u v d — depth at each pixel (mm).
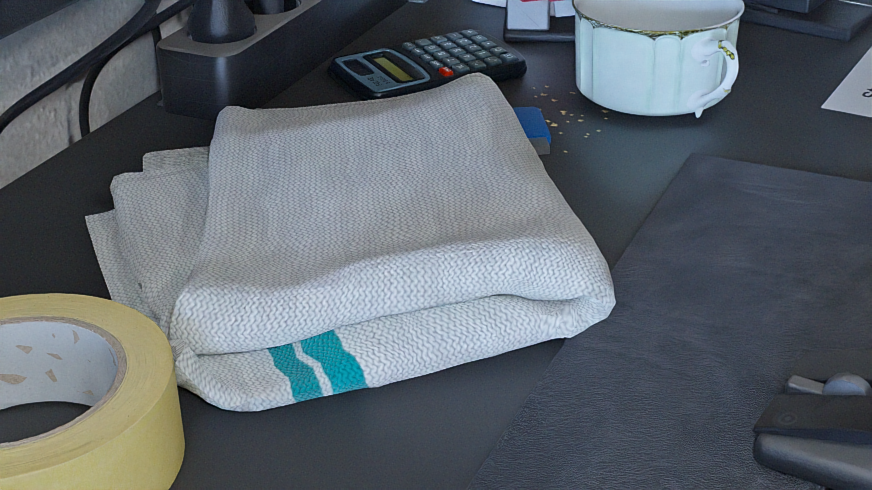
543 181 622
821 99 776
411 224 584
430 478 485
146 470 464
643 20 808
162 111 780
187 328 519
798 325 562
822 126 743
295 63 810
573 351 549
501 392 530
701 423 505
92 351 509
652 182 688
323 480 485
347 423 514
